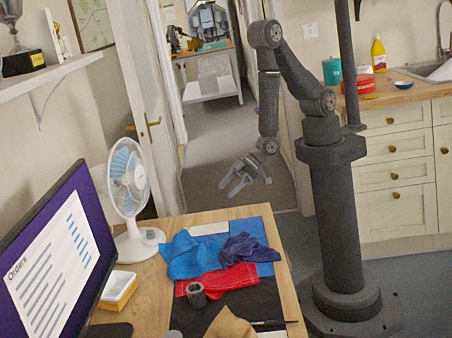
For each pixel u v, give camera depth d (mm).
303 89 1518
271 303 1018
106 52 2129
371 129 1921
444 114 1880
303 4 2361
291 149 2642
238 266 1158
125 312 1100
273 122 1429
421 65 2285
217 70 9587
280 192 3102
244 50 6884
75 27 1713
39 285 778
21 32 1060
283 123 3327
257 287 1084
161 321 1039
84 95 1688
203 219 1496
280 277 1105
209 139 4710
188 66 8143
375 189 1997
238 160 1444
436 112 1873
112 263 1122
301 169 2610
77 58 1133
